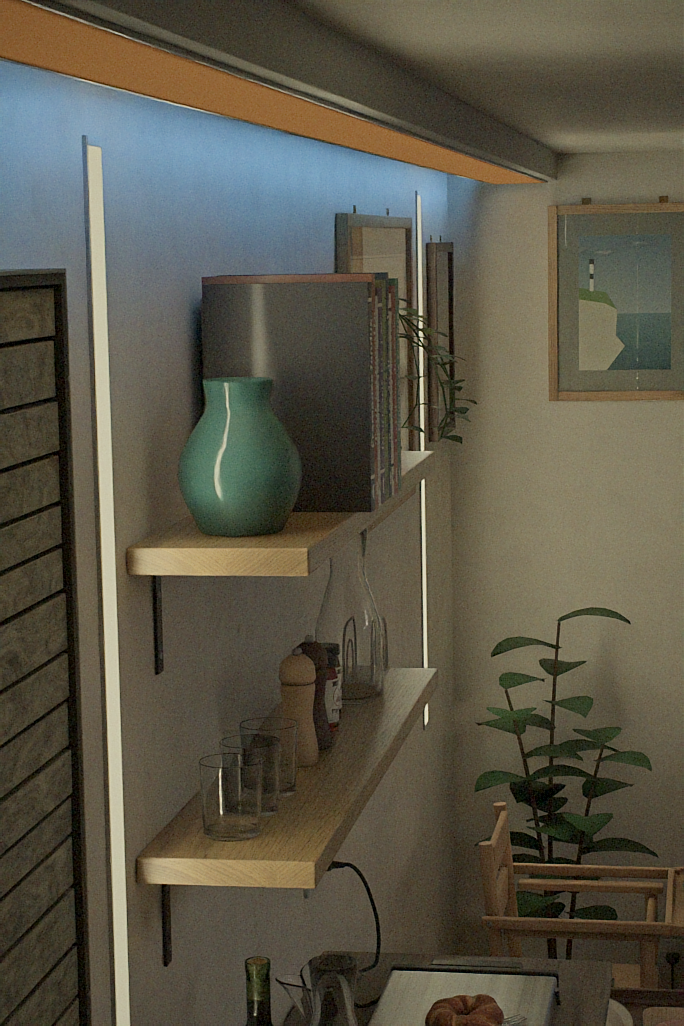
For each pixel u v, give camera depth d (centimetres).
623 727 525.9
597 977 334.7
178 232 255.2
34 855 191.0
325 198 352.9
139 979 238.4
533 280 516.0
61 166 209.2
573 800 530.3
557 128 397.6
